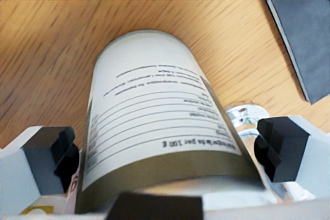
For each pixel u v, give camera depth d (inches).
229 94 7.06
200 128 2.71
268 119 2.81
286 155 2.47
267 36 5.84
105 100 3.47
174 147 2.40
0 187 2.06
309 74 6.57
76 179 6.23
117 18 4.83
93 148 2.89
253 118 7.39
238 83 6.81
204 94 3.50
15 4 4.18
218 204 2.57
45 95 5.80
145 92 3.20
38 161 2.33
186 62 4.28
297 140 2.39
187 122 2.74
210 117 2.99
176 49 4.62
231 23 5.41
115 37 5.12
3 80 5.24
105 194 2.21
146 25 5.07
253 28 5.61
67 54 5.16
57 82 5.61
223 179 2.19
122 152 2.49
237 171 2.34
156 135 2.55
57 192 2.53
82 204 2.42
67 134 2.73
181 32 5.35
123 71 3.82
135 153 2.41
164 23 5.12
